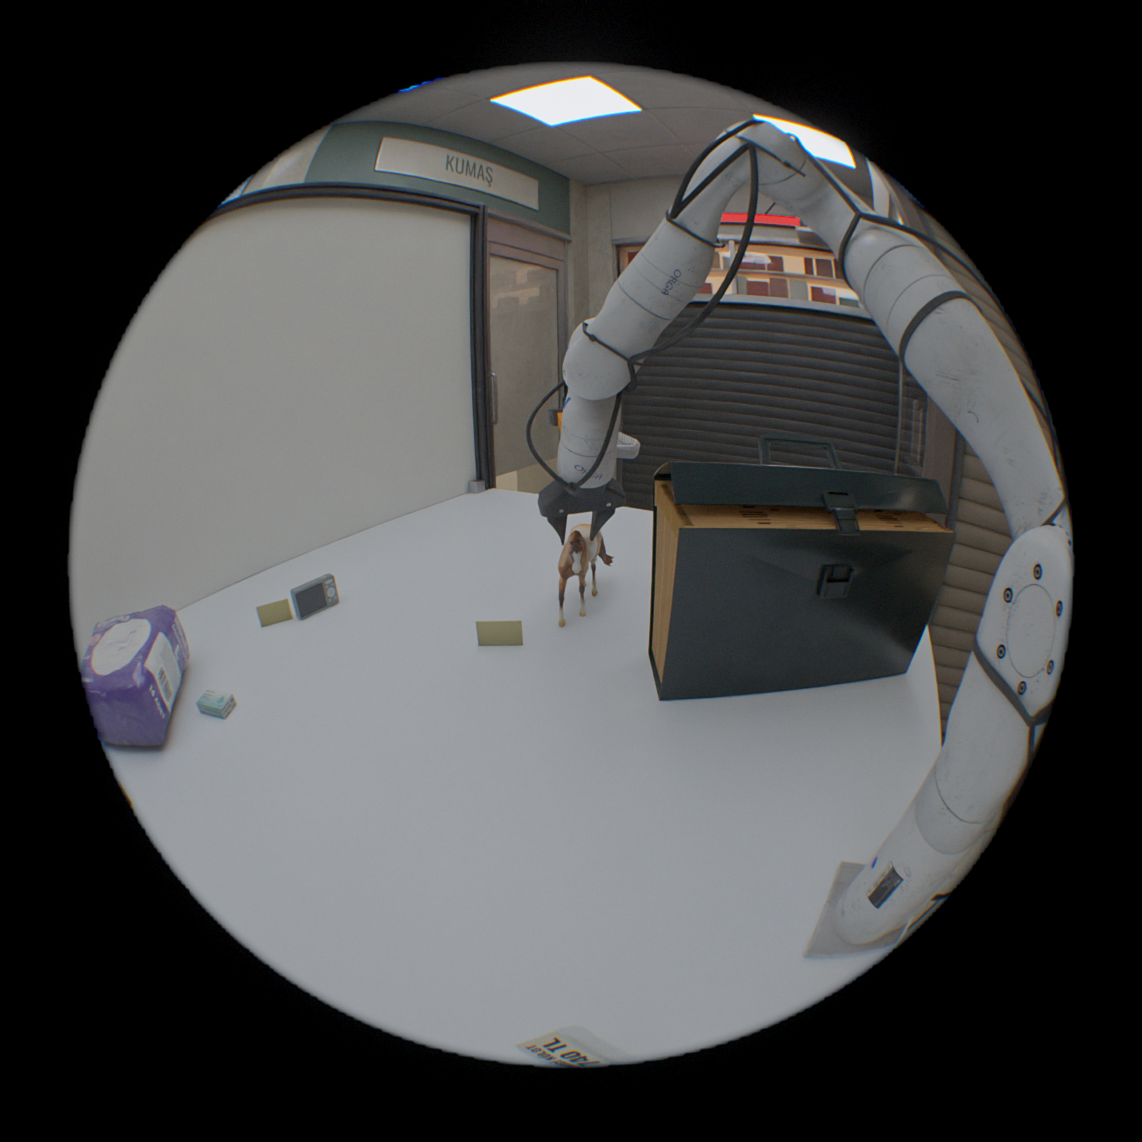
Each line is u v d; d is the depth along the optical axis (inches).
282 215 27.63
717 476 19.28
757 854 13.82
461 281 50.56
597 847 14.89
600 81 45.00
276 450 37.08
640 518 49.33
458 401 55.64
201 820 12.82
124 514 23.90
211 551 33.02
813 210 11.14
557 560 39.31
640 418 142.32
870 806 14.66
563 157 93.20
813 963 8.50
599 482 24.31
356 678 24.20
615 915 12.13
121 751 13.67
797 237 95.64
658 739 20.15
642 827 15.66
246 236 25.36
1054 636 4.00
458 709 22.22
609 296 16.99
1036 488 6.04
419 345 48.35
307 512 41.52
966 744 6.55
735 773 17.82
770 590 19.54
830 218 10.30
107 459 20.58
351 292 38.77
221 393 30.45
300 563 39.74
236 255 25.64
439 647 27.37
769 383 118.78
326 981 7.62
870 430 107.88
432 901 12.38
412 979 9.08
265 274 29.68
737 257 11.10
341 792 16.60
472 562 39.22
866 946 7.81
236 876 10.85
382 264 40.56
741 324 116.34
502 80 42.60
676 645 20.90
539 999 8.94
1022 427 5.95
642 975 9.75
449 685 24.00
